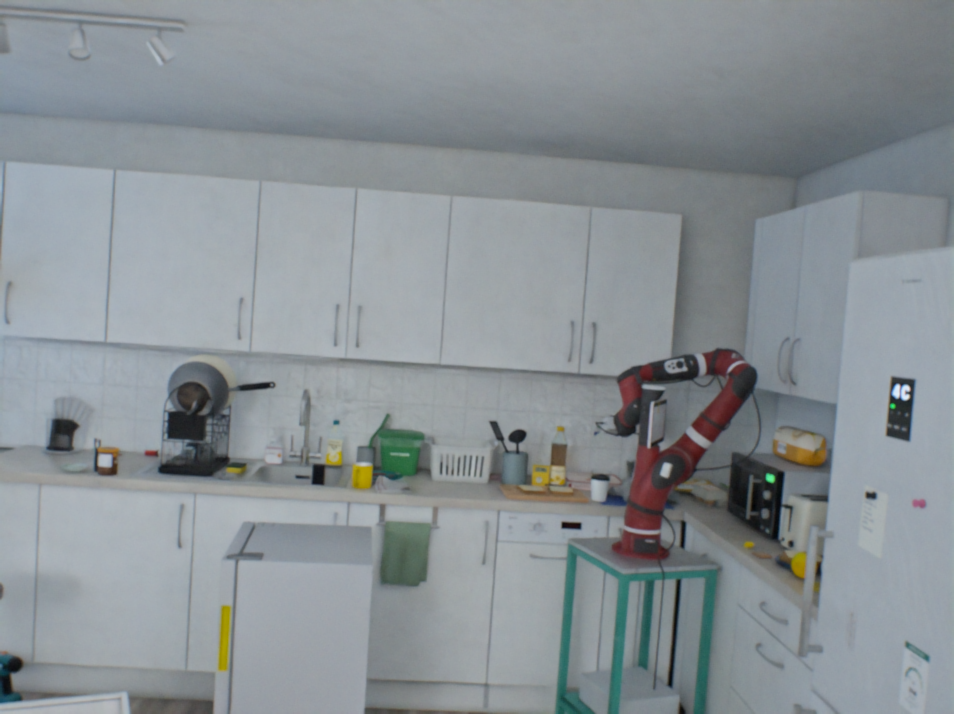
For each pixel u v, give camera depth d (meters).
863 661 1.996
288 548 2.733
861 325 2.113
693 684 3.291
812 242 3.161
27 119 3.826
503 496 3.523
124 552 3.368
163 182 3.568
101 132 3.850
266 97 3.232
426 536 3.382
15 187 3.529
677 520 3.508
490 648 3.482
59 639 3.367
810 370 3.110
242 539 2.799
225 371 3.753
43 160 3.839
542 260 3.687
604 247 3.702
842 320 2.899
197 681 3.480
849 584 2.085
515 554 3.470
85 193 3.549
